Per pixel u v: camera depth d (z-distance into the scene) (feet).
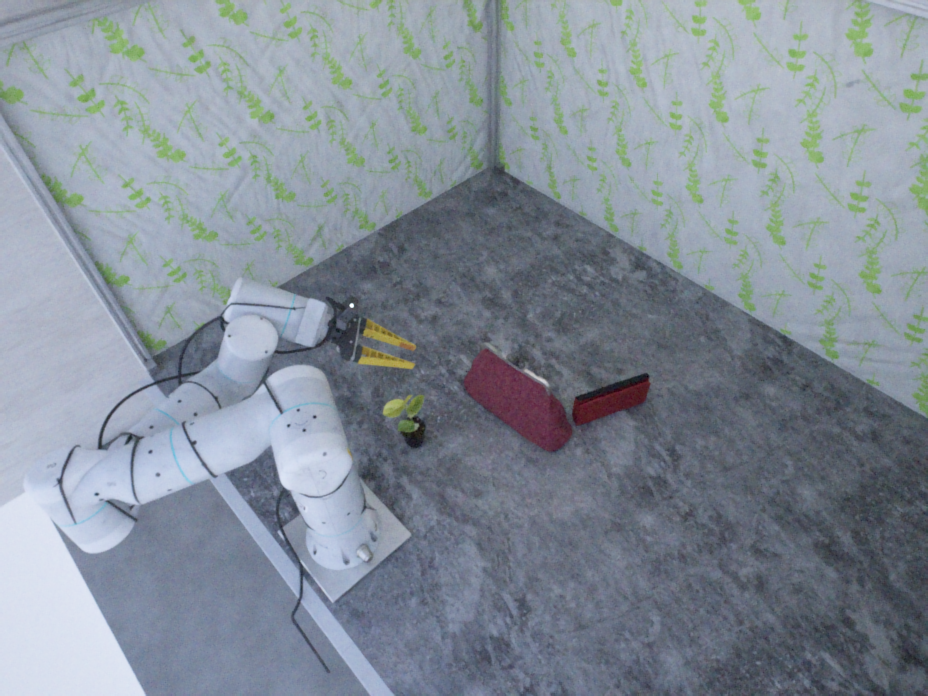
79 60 4.032
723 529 4.507
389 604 4.218
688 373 5.409
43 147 4.160
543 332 5.743
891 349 4.988
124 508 3.731
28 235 6.289
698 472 4.802
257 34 4.715
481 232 6.662
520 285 6.139
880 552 4.379
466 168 7.168
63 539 7.507
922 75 3.889
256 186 5.420
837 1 4.013
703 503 4.638
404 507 4.665
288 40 4.905
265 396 3.629
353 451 4.980
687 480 4.760
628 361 5.507
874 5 3.881
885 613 4.121
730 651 3.991
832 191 4.671
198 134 4.823
